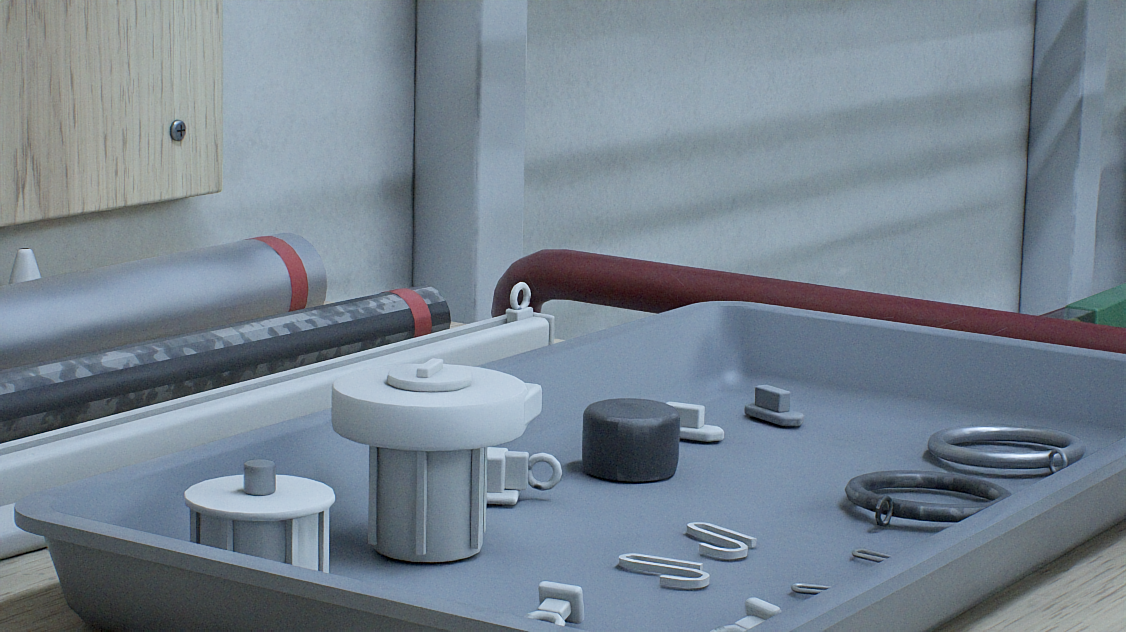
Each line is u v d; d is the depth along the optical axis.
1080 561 0.753
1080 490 0.719
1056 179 1.844
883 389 0.923
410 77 1.268
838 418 0.910
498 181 1.270
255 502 0.673
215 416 0.846
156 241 1.137
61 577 0.666
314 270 1.044
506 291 1.161
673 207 1.479
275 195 1.198
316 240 1.226
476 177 1.257
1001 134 1.817
